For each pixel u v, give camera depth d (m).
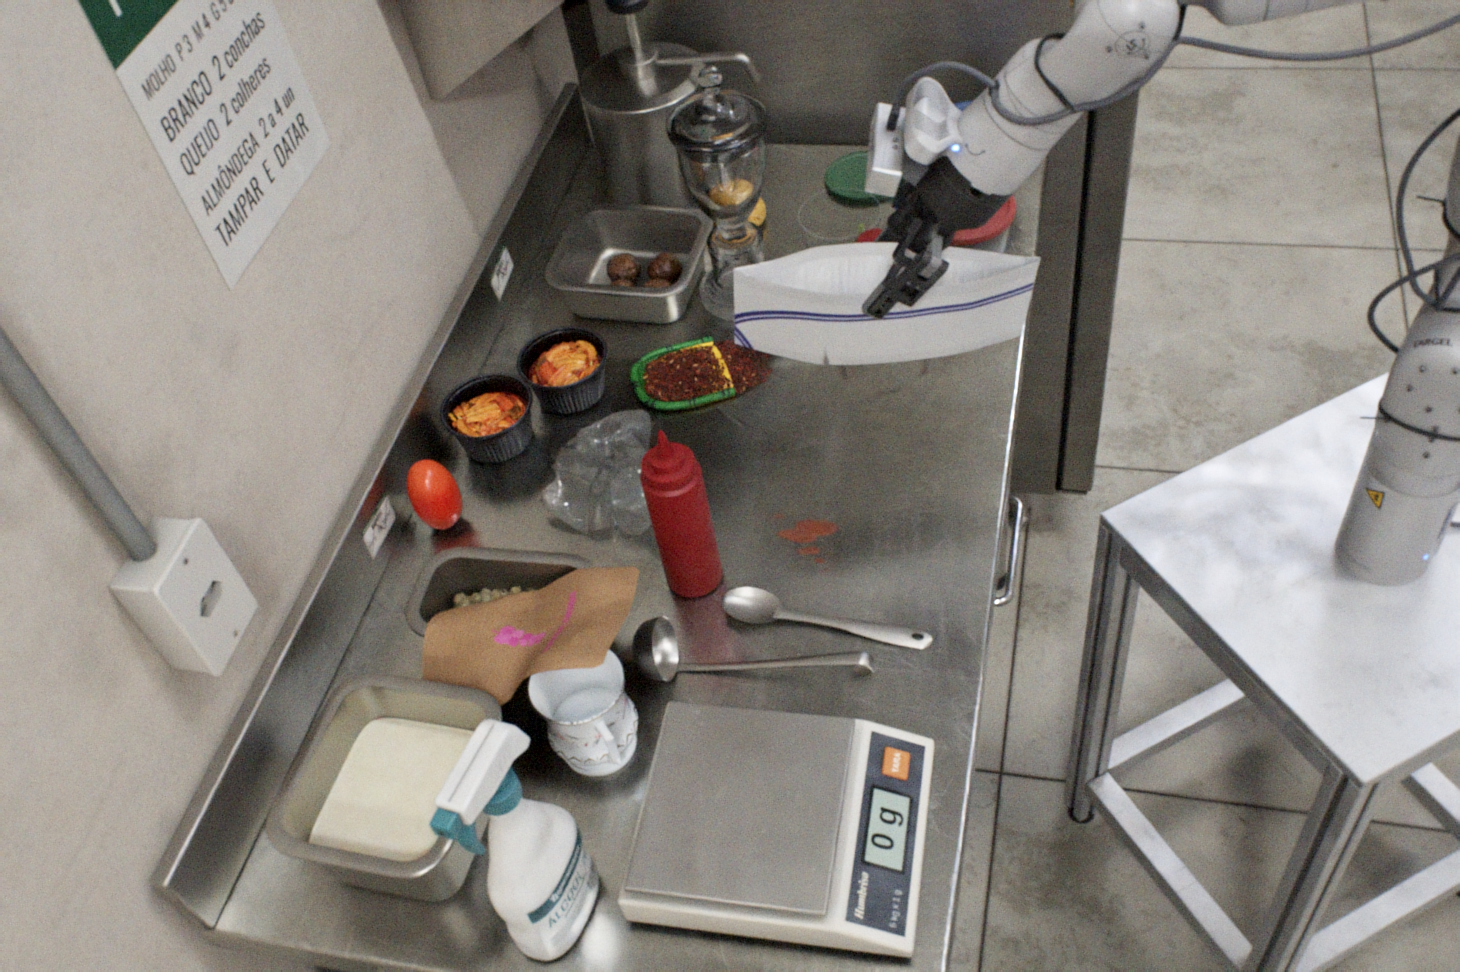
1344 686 1.336
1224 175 2.963
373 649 1.320
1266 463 1.532
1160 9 0.939
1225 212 2.882
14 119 0.890
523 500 1.424
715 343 1.545
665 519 1.220
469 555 1.297
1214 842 1.974
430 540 1.404
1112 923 1.916
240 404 1.162
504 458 1.457
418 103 1.420
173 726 1.111
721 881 1.053
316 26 1.223
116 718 1.042
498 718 1.128
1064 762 2.090
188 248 1.076
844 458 1.402
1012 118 1.028
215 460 1.134
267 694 1.194
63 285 0.947
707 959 1.072
